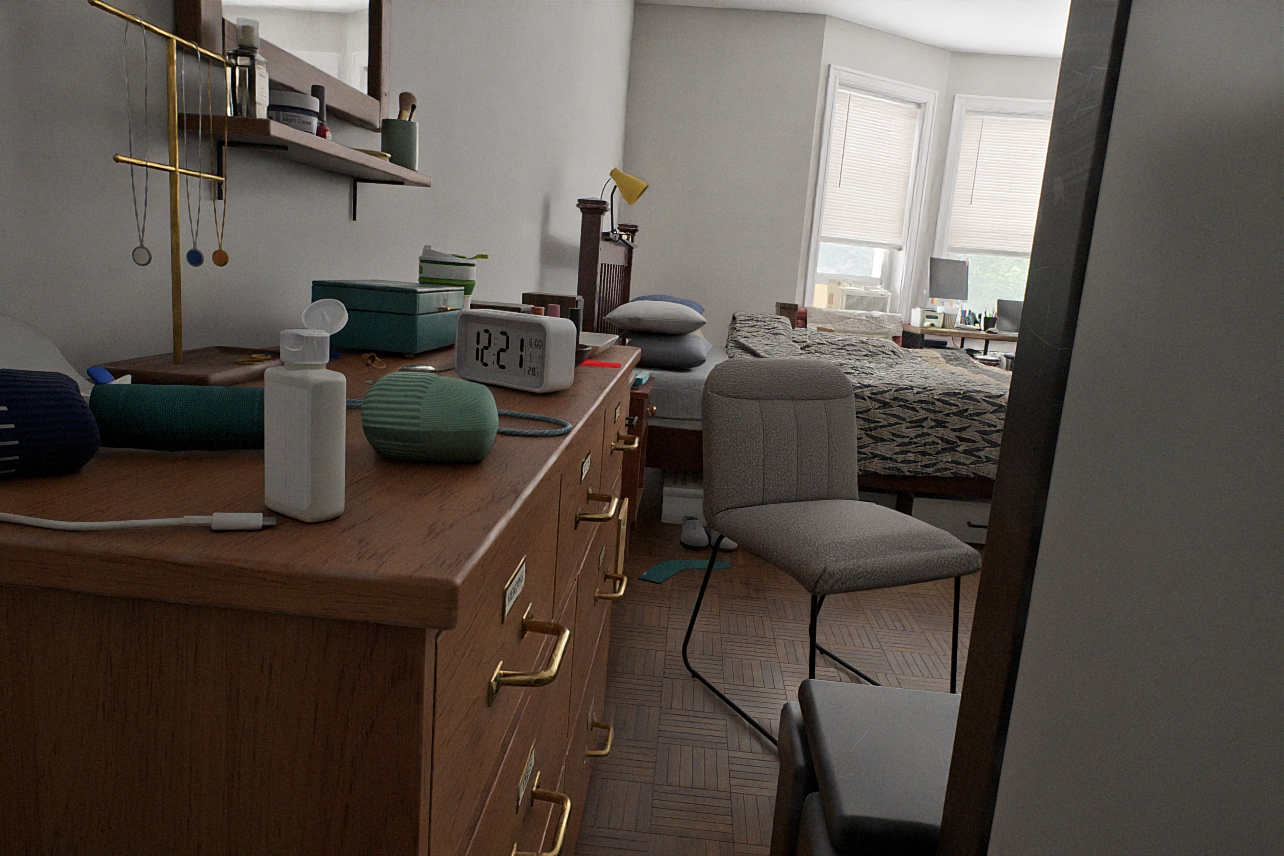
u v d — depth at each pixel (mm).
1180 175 122
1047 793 147
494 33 2183
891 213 6198
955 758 196
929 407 3290
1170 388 120
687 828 1568
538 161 2891
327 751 404
